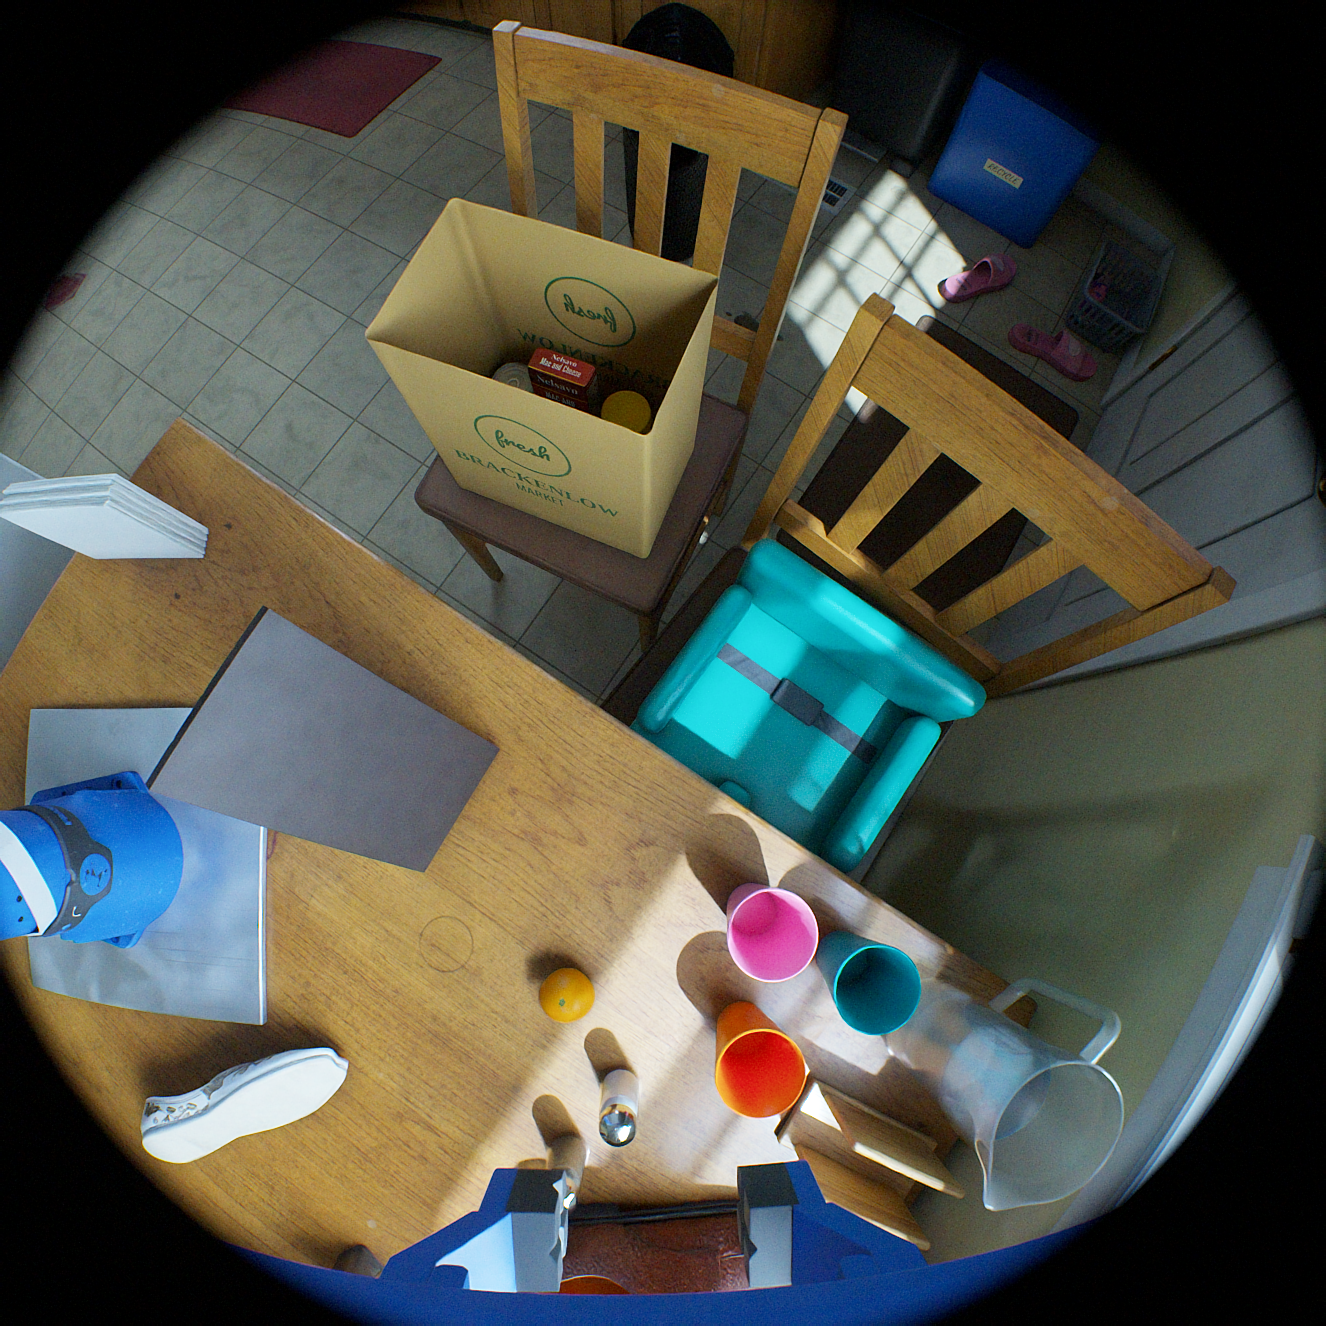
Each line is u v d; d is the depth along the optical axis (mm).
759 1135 566
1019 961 688
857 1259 84
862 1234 91
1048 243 1611
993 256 1521
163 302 1567
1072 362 1489
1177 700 689
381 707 492
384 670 638
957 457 583
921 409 568
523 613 1420
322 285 1567
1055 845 758
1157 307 1485
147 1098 529
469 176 1629
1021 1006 586
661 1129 567
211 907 587
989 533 1454
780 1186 109
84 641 642
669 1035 582
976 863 907
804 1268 97
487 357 893
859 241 1596
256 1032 578
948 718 738
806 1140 555
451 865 607
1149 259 1616
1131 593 557
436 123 1668
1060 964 624
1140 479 1104
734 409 999
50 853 446
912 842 1150
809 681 830
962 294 1536
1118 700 807
